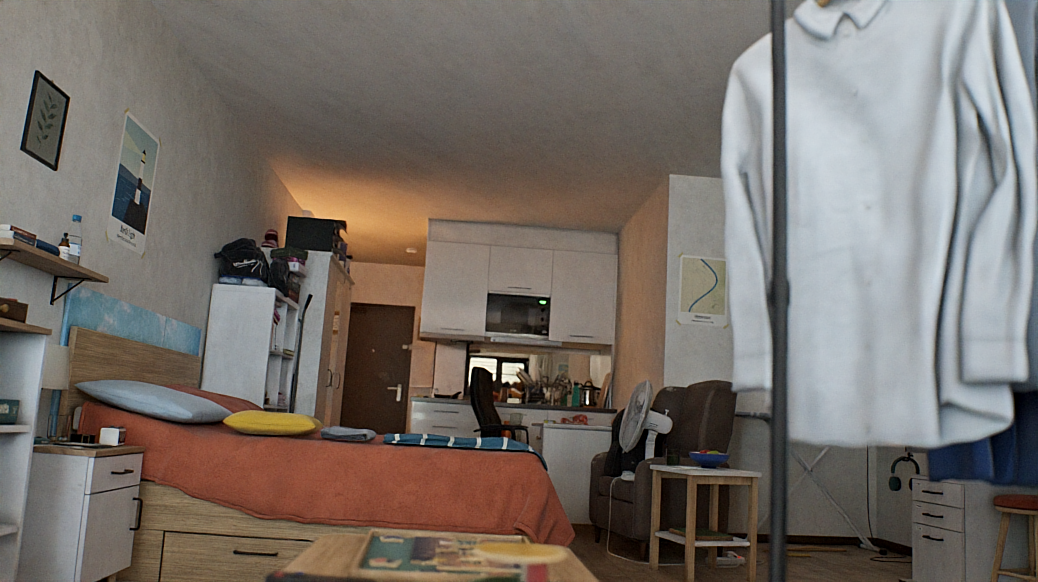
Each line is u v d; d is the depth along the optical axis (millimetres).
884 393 1090
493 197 6513
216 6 3599
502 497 3063
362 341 9499
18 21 2531
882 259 1136
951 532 3456
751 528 3858
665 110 4522
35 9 2625
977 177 1061
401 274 9678
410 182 6225
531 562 971
